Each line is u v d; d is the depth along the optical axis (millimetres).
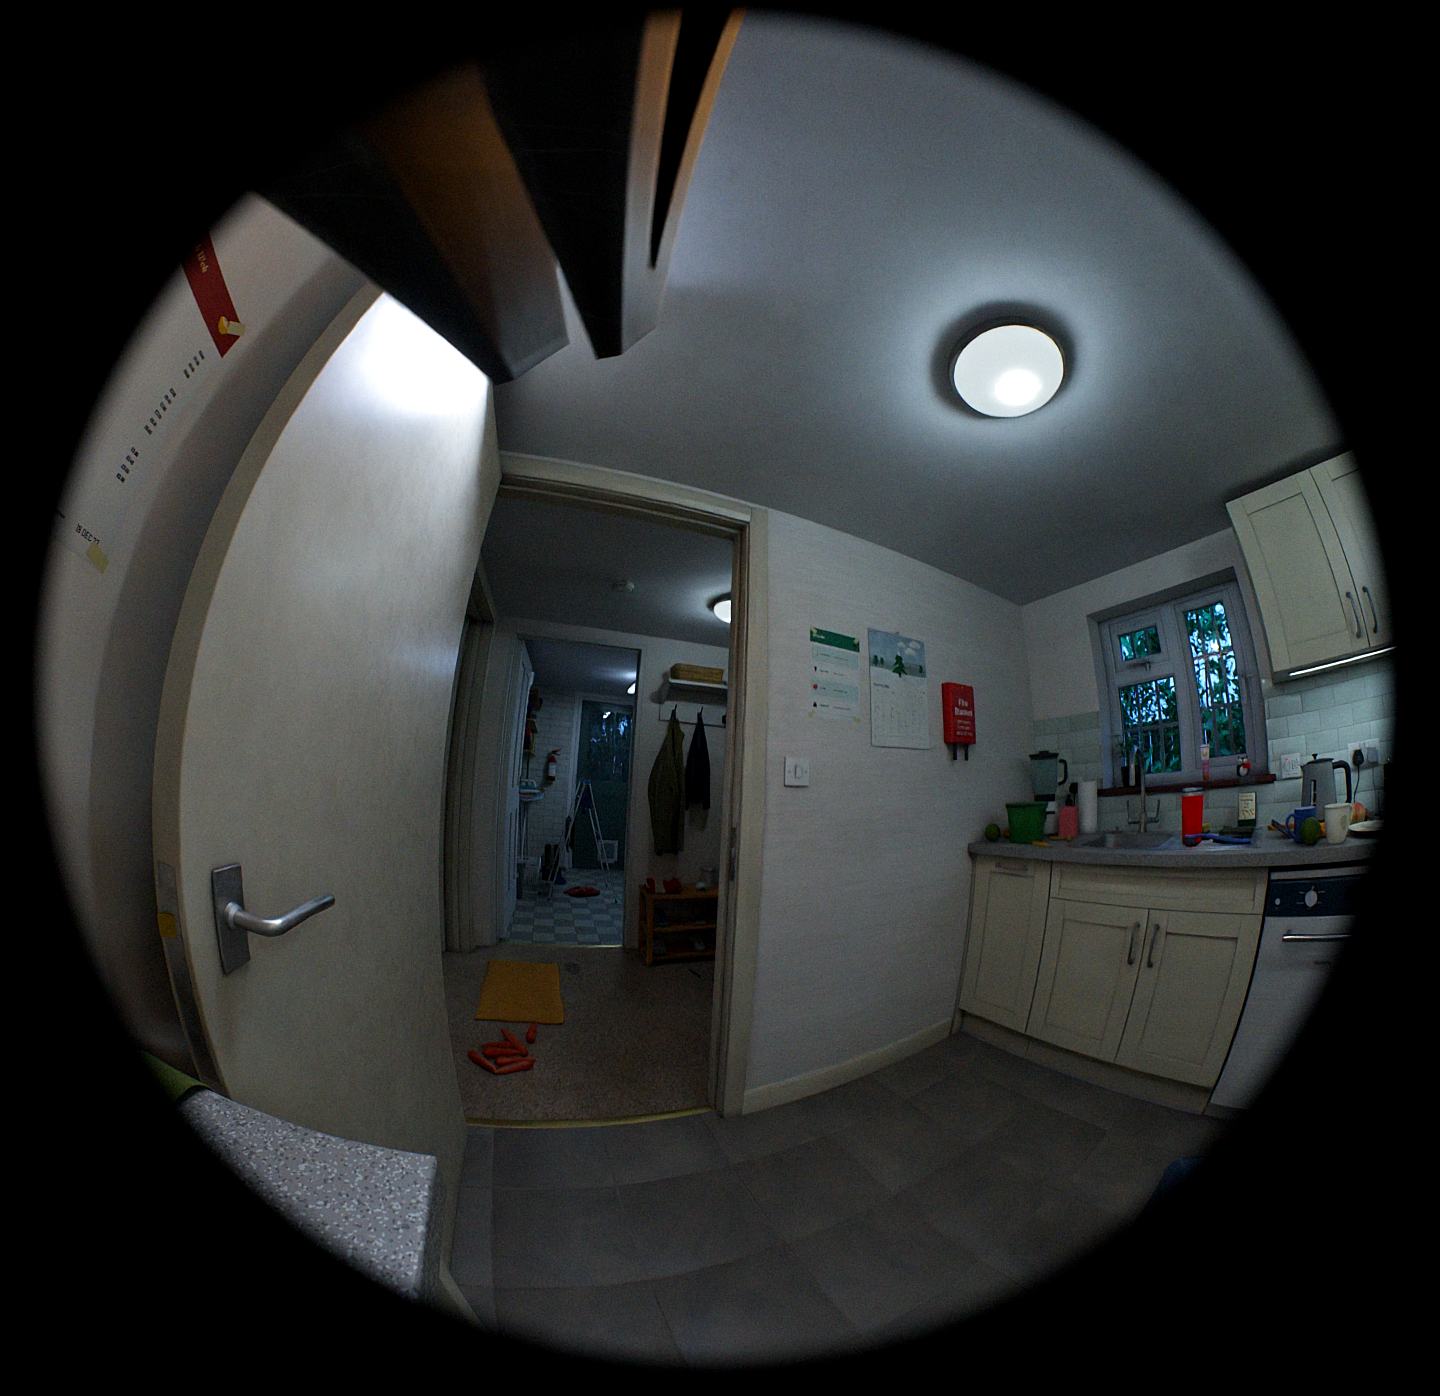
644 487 1259
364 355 291
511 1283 255
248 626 237
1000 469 1058
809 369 842
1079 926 1022
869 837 1357
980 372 685
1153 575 1255
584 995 1793
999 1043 1175
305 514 292
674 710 2833
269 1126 79
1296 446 376
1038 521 1261
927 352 729
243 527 206
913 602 1628
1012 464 1022
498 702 2486
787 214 465
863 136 286
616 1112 971
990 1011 1229
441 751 918
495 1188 537
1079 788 1469
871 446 1080
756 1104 1024
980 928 1408
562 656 3514
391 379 368
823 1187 646
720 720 2982
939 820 1492
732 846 1216
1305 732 572
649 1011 1712
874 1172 674
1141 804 1184
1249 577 755
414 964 646
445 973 1694
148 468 133
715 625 2661
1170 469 780
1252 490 646
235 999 161
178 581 216
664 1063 1295
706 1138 880
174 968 115
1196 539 1026
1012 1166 541
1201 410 529
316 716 372
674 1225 522
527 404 951
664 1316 240
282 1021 215
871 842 1357
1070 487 1039
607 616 2570
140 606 166
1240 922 496
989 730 1693
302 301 240
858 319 682
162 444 140
